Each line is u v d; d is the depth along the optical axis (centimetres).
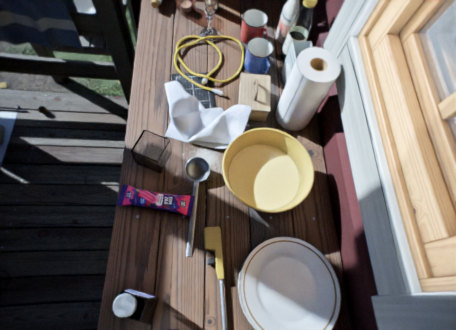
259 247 78.8
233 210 86.9
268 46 104.9
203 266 80.1
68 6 147.5
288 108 91.8
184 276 78.8
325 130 97.3
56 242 165.3
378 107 69.0
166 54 107.5
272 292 75.9
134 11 149.4
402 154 62.2
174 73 104.6
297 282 77.3
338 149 88.0
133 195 83.2
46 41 152.9
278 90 105.7
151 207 83.3
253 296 74.5
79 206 174.0
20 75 205.0
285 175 88.4
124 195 84.1
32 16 141.6
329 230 87.1
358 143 73.8
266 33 106.4
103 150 189.0
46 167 181.5
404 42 68.0
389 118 66.7
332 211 89.5
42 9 141.1
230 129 94.1
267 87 97.7
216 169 91.6
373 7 72.6
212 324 75.0
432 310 50.8
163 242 81.7
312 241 85.4
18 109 196.2
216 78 105.4
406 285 56.7
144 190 84.3
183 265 79.8
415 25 65.1
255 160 89.5
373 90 71.2
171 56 107.6
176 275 78.7
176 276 78.6
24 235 165.5
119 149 190.2
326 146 96.2
